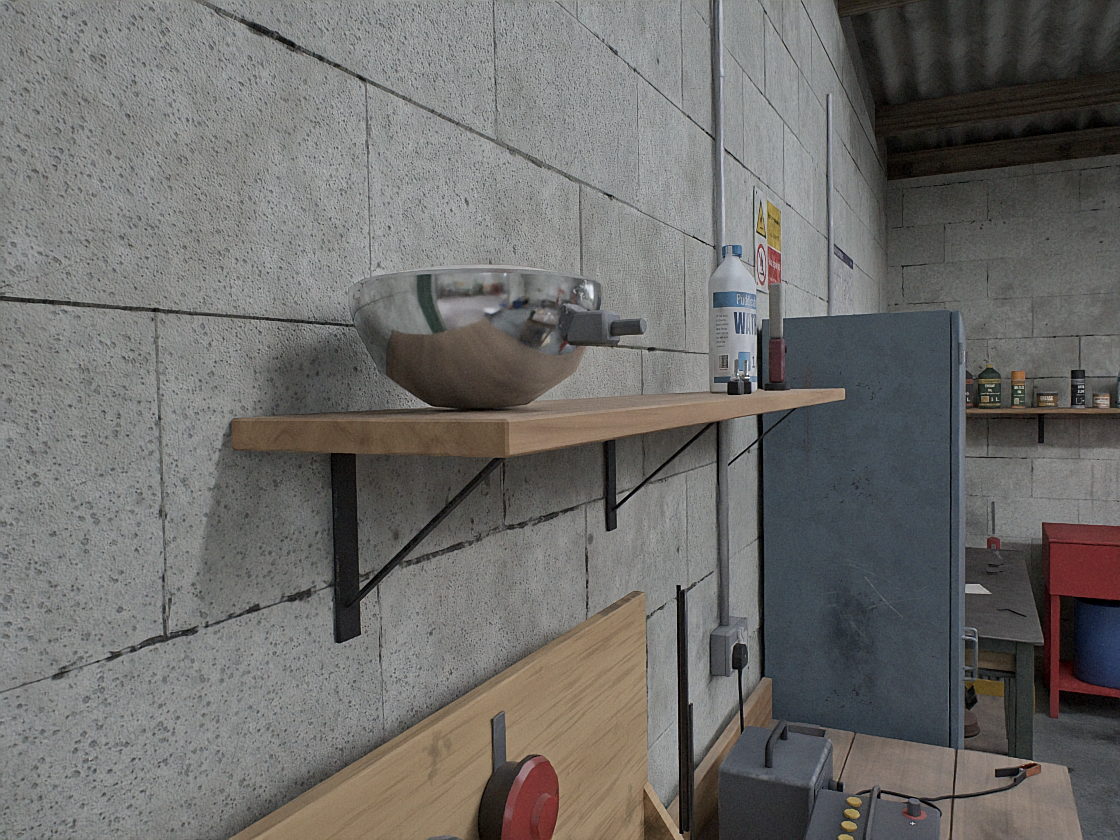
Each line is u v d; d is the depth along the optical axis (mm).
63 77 503
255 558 640
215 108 604
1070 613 4578
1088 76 3902
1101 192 4426
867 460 1936
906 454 1897
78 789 512
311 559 693
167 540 570
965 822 1516
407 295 592
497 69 956
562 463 1108
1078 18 3504
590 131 1184
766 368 2034
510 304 591
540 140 1050
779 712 2056
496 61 954
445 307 587
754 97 2039
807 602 2013
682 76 1548
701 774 1516
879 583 1936
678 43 1528
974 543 4782
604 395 1230
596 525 1205
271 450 597
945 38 3686
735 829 1405
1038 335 4591
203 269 595
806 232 2643
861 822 1170
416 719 822
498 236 960
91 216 519
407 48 805
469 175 905
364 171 751
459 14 885
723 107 1710
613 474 1242
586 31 1173
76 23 510
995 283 4676
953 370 1847
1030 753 2590
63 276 503
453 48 875
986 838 1462
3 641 472
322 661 704
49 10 495
